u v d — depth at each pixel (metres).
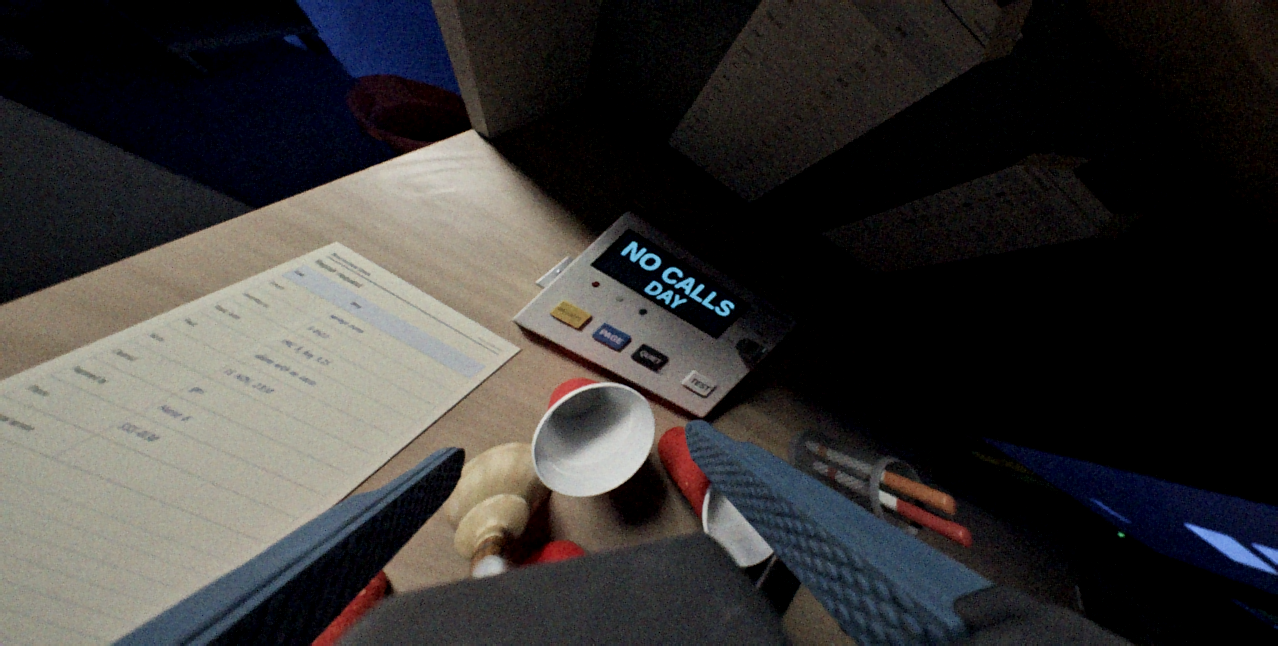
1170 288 0.273
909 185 0.298
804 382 0.377
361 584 0.066
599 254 0.238
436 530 0.190
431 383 0.215
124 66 0.745
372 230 0.237
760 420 0.327
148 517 0.148
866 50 0.223
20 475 0.138
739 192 0.413
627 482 0.247
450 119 0.890
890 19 0.203
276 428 0.176
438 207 0.265
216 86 0.812
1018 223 0.282
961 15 0.188
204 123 0.771
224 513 0.157
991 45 0.193
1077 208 0.250
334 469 0.180
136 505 0.147
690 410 0.269
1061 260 0.295
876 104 0.250
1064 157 0.225
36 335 0.155
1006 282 0.346
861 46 0.222
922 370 0.505
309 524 0.066
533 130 0.343
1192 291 0.267
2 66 0.657
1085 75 0.187
